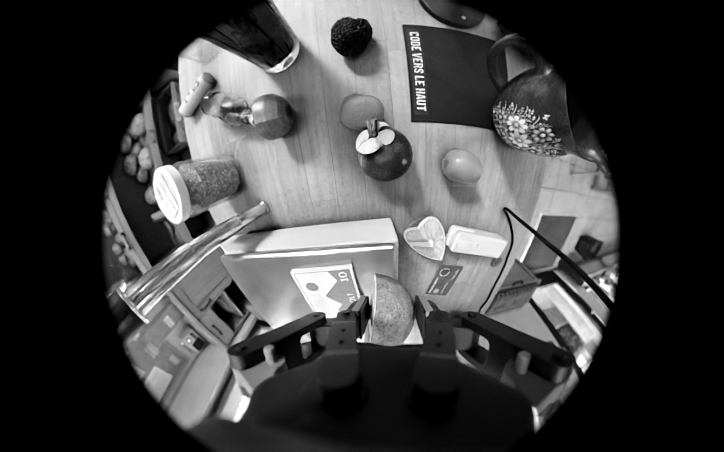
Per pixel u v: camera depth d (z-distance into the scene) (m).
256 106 0.112
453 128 0.154
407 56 0.112
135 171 0.421
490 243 0.203
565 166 0.720
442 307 0.332
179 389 0.550
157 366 0.465
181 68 0.087
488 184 0.184
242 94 0.137
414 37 0.096
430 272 0.276
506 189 0.183
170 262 0.081
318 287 0.164
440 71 0.117
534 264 1.312
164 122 0.575
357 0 0.069
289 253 0.151
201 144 0.170
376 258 0.144
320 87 0.140
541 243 1.159
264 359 0.051
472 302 0.320
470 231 0.215
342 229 0.195
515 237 0.222
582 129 0.052
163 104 0.496
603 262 0.953
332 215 0.230
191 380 0.665
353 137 0.172
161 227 0.739
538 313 0.965
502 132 0.121
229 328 1.082
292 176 0.201
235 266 0.168
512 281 0.982
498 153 0.159
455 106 0.137
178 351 0.701
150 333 0.419
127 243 0.351
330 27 0.094
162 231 0.749
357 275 0.157
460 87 0.123
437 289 0.297
